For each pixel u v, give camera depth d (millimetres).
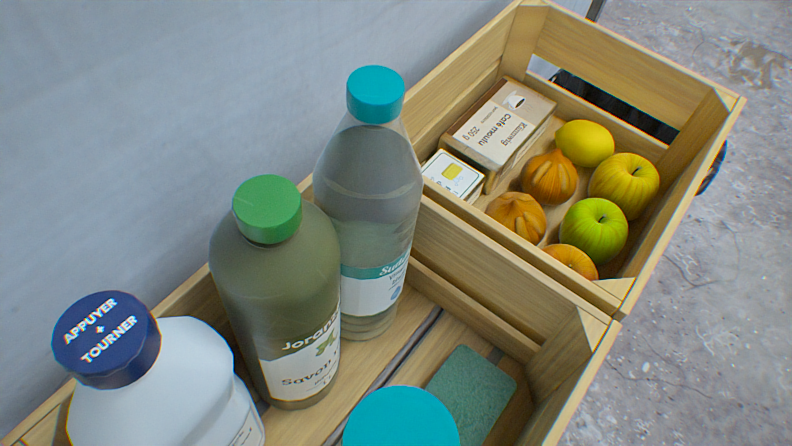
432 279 528
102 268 339
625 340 1079
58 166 272
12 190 258
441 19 542
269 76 369
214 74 326
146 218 347
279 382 419
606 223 573
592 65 648
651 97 628
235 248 307
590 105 689
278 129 413
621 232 565
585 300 433
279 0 336
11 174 254
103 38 254
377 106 302
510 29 652
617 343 1074
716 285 1174
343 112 482
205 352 298
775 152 1425
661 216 545
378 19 444
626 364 1051
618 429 980
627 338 1082
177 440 295
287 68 381
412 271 542
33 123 249
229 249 309
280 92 389
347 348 524
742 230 1266
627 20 1692
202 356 295
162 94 302
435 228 466
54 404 338
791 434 1005
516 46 674
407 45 513
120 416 261
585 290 425
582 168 685
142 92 290
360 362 518
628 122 1034
